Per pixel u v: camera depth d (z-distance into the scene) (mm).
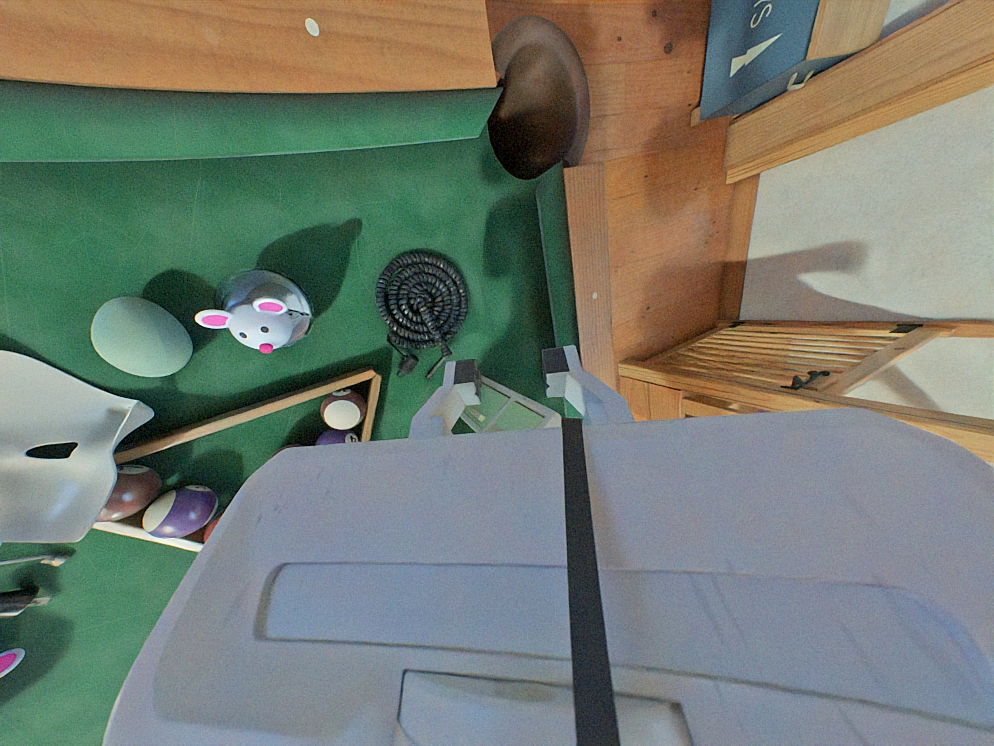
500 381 498
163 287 299
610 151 1322
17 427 278
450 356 415
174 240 294
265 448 374
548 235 420
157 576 364
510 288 459
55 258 270
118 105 236
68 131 231
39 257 266
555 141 435
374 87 290
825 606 55
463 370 125
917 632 52
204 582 77
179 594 76
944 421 833
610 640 58
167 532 308
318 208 332
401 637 65
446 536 74
